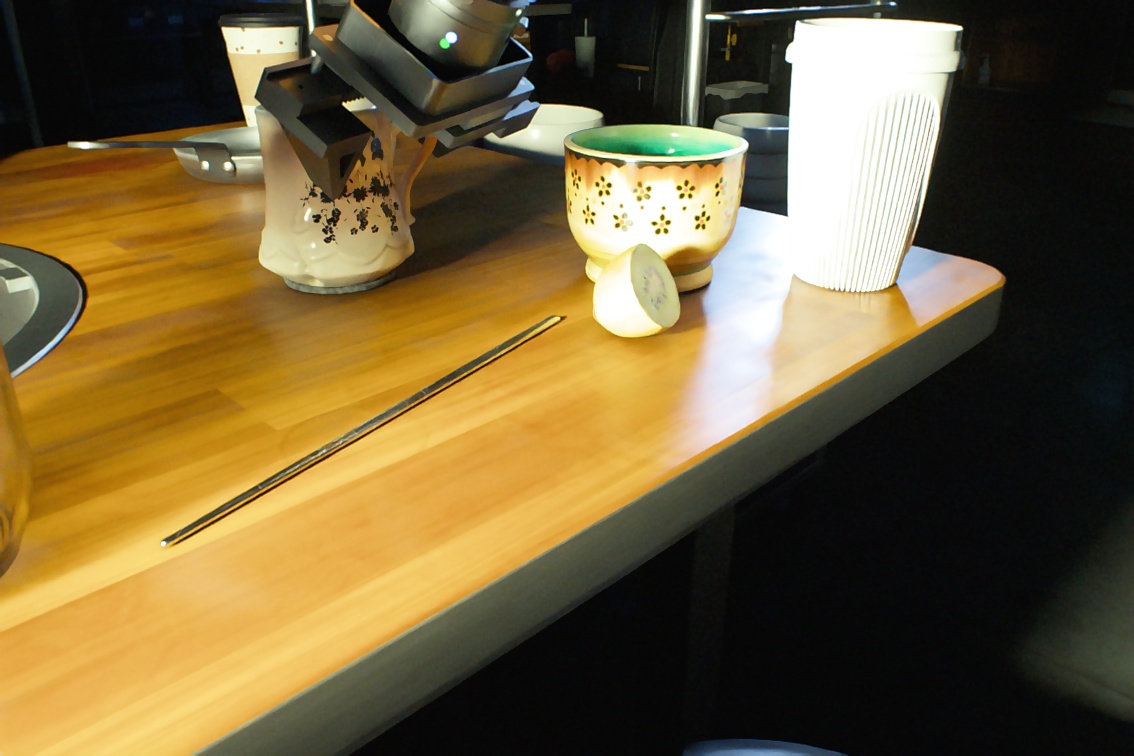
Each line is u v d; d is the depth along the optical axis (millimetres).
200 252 556
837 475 1710
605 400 377
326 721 239
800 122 476
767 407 373
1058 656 1268
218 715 220
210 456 333
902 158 462
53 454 333
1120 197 3735
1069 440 1839
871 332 448
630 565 324
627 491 314
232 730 218
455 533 291
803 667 1248
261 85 407
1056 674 1236
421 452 337
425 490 314
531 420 361
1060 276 2789
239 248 564
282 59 888
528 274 523
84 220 621
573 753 1110
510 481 319
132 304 474
